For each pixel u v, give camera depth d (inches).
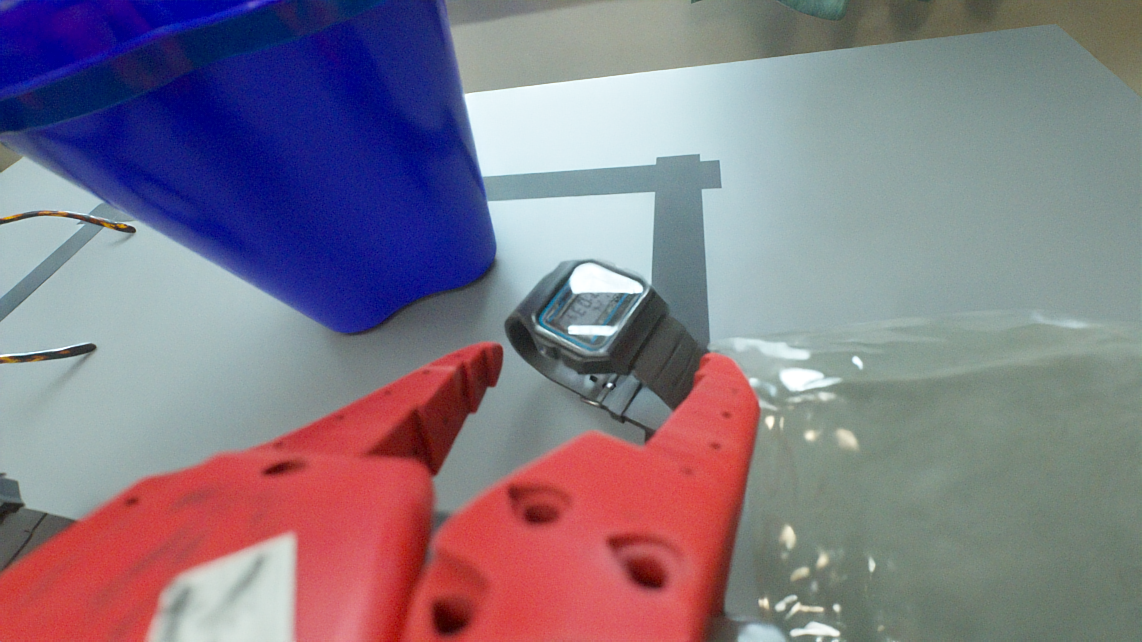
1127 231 6.57
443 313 8.09
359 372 7.62
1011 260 6.63
